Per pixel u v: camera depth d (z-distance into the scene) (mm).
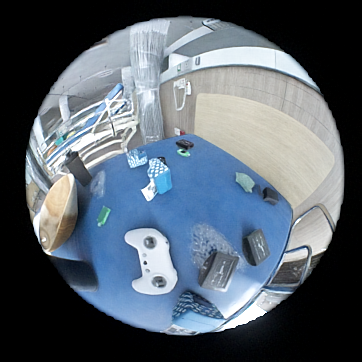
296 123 148
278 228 177
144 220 221
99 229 173
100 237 156
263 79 190
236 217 234
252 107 300
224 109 441
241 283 89
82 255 85
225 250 168
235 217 234
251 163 455
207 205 267
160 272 106
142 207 249
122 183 312
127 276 101
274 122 245
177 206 261
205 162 418
